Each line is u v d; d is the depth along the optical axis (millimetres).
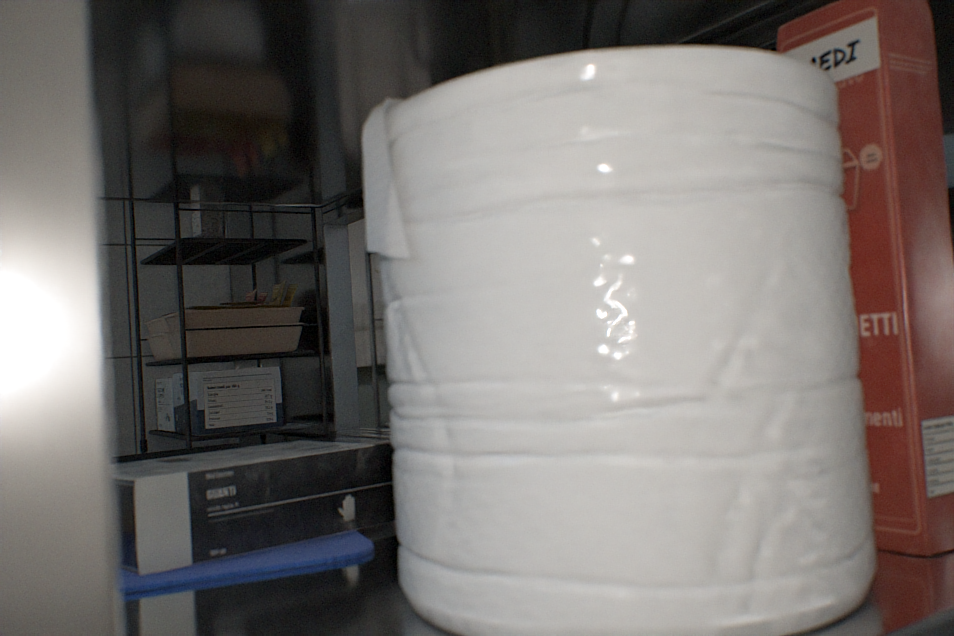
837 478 416
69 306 233
